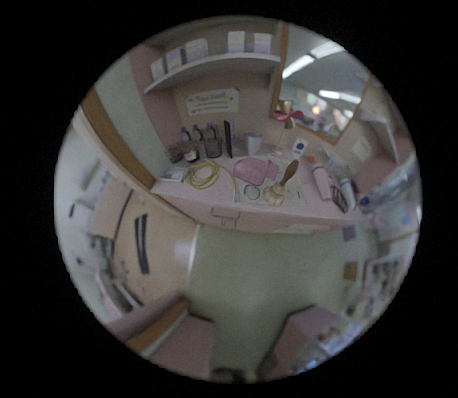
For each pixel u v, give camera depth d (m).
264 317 0.447
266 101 0.238
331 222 0.346
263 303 0.578
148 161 0.258
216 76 0.136
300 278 0.700
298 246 0.924
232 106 0.287
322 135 0.273
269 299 0.603
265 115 0.308
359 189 0.303
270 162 0.368
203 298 0.600
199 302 0.559
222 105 0.283
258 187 0.309
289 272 0.768
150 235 0.913
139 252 0.733
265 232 0.856
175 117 0.288
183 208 0.511
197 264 0.825
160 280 0.614
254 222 0.497
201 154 0.404
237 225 0.672
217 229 1.045
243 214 0.387
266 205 0.279
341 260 0.668
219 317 0.456
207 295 0.630
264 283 0.727
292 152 0.413
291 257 0.863
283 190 0.239
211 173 0.332
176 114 0.282
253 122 0.359
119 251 0.586
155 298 0.415
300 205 0.280
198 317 0.400
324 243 0.891
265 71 0.092
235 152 0.407
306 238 0.965
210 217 0.576
